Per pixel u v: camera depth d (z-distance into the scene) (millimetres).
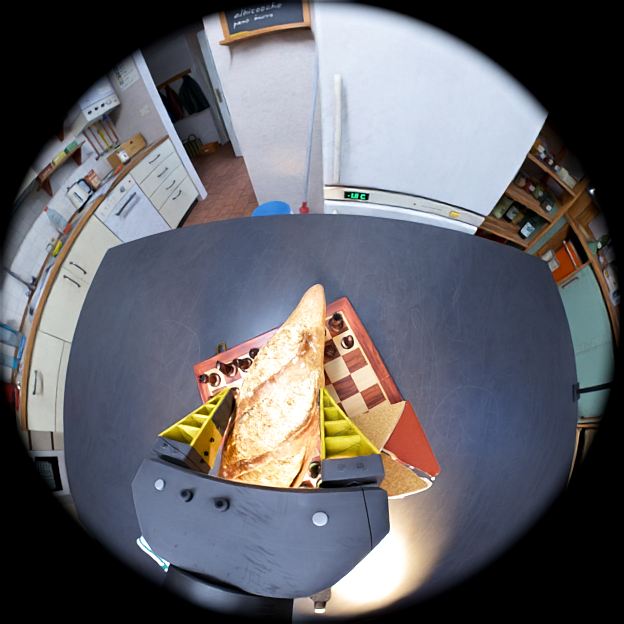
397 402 251
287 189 1186
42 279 458
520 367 257
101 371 328
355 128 313
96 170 706
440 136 266
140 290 409
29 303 385
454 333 308
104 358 342
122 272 452
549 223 502
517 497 126
